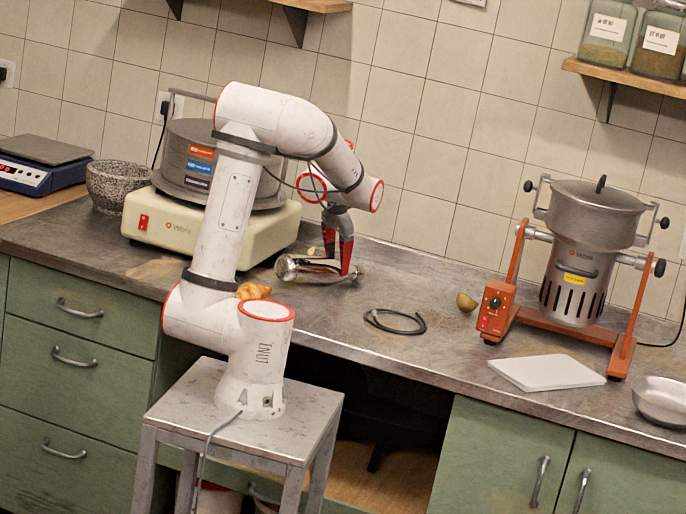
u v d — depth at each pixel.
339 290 2.955
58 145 3.397
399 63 3.097
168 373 2.916
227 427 2.317
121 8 3.303
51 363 2.907
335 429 2.578
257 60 3.216
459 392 2.563
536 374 2.628
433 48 3.059
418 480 2.950
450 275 3.175
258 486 2.801
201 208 2.922
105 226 3.079
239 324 2.346
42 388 2.935
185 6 3.242
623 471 2.517
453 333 2.817
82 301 2.834
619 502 2.537
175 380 2.974
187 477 2.686
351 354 2.620
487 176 3.098
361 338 2.670
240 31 3.211
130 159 3.410
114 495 2.946
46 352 2.904
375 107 3.146
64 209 3.150
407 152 3.149
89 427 2.918
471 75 3.046
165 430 2.293
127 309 2.800
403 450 3.096
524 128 3.037
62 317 2.864
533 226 3.092
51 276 2.845
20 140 3.371
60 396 2.923
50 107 3.451
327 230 2.952
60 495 3.000
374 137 3.167
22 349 2.925
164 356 2.862
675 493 2.492
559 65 2.969
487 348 2.764
